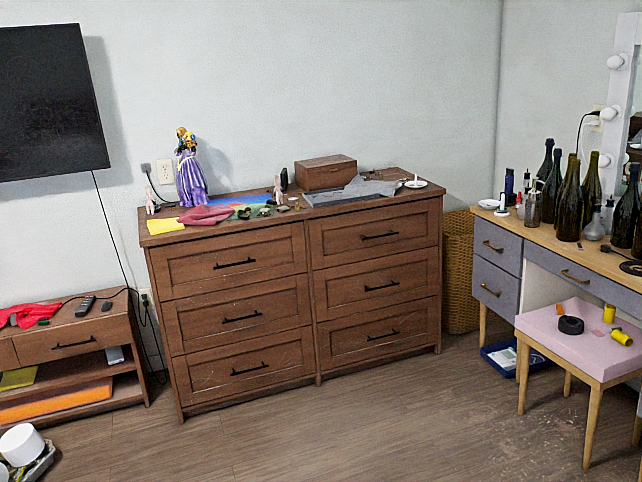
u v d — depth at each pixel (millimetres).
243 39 2303
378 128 2648
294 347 2359
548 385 2364
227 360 2269
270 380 2365
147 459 2109
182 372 2208
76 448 2195
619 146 2071
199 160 2411
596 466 1924
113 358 2377
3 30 1920
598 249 1857
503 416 2199
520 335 2054
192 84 2295
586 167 2328
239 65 2333
